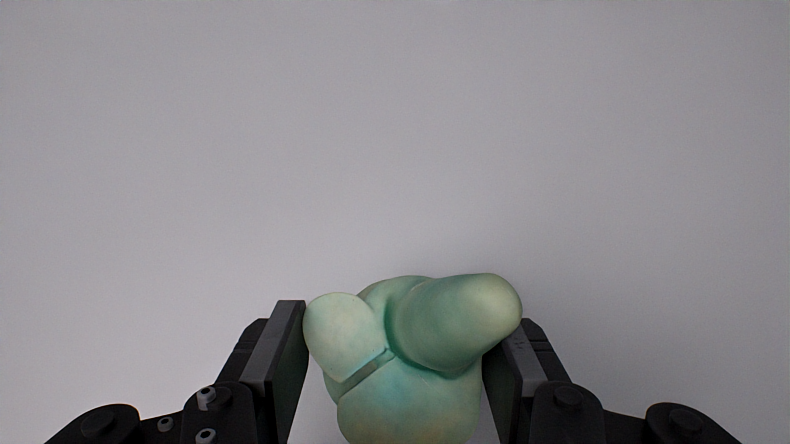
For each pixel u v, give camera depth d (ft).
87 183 0.654
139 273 0.627
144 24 0.702
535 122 0.658
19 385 0.602
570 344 0.598
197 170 0.654
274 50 0.689
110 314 0.617
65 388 0.600
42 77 0.688
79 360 0.607
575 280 0.613
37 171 0.659
